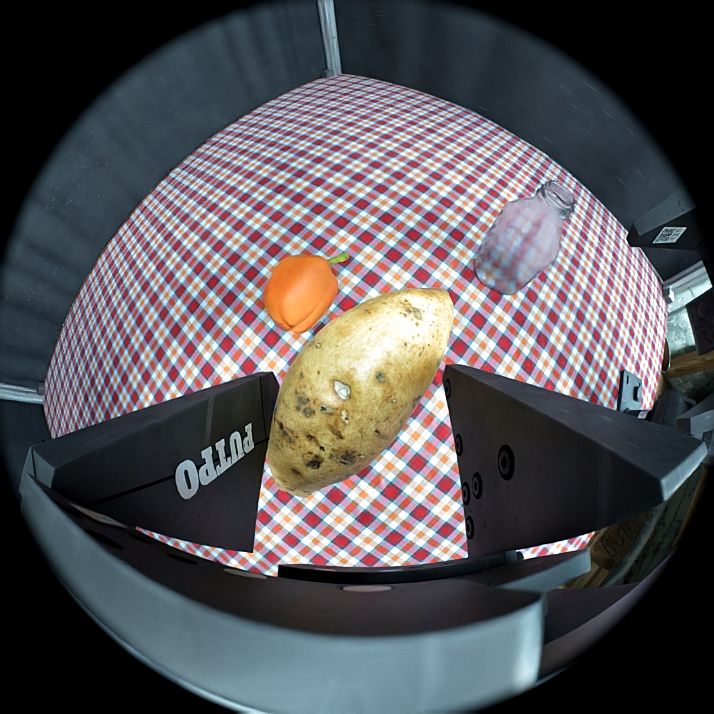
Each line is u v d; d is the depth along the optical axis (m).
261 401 0.095
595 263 0.315
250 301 0.326
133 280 0.351
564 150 0.318
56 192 0.164
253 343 0.316
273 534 0.274
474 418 0.072
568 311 0.304
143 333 0.330
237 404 0.077
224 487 0.062
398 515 0.273
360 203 0.344
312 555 0.268
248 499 0.075
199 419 0.056
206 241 0.349
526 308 0.307
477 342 0.303
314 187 0.355
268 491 0.285
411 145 0.368
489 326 0.306
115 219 0.361
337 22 0.249
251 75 0.327
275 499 0.283
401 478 0.281
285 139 0.387
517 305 0.309
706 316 0.053
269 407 0.103
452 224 0.333
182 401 0.058
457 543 0.262
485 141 0.370
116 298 0.348
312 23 0.240
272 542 0.272
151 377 0.316
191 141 0.385
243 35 0.191
